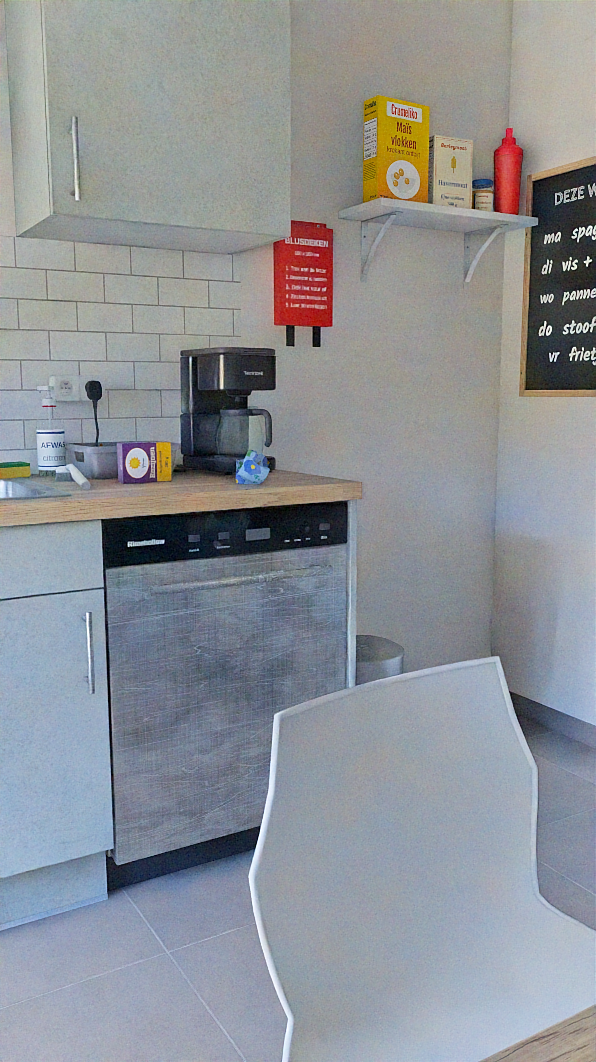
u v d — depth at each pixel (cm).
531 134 285.1
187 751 197.6
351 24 259.3
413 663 304.6
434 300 288.0
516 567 307.3
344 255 268.8
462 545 308.5
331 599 211.5
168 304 242.2
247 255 252.8
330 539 208.7
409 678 101.6
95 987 169.5
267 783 209.6
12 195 219.1
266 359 225.8
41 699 178.5
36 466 230.3
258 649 203.2
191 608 193.2
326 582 210.1
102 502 177.0
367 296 274.9
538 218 283.0
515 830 109.0
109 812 189.5
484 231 287.6
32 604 175.0
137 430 242.7
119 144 197.7
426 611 304.4
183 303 244.3
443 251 287.1
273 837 87.7
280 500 197.5
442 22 274.9
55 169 191.5
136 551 184.7
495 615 318.4
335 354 272.0
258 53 211.1
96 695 184.3
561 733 294.3
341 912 94.9
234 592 198.1
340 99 260.9
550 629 295.9
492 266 298.1
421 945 100.6
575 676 288.2
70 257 227.3
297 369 266.1
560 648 292.8
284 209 220.1
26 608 174.5
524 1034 94.0
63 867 192.9
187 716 196.4
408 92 272.2
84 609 180.5
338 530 209.5
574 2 266.2
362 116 265.3
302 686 210.8
